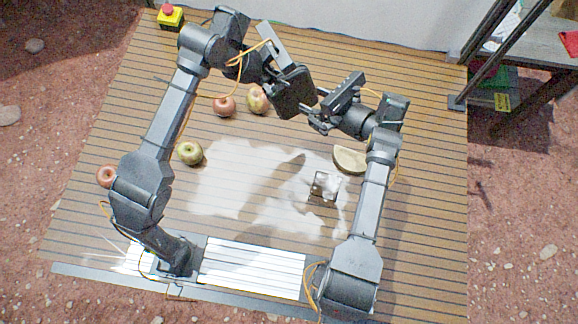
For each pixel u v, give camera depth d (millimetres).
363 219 616
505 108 1909
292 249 1062
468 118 2162
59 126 1979
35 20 2225
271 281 987
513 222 1940
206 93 1237
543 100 1725
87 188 1090
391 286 1041
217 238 1060
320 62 1314
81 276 1001
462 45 1316
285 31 1357
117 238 1042
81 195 1081
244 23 661
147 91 1225
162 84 1239
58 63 2125
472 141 2106
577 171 2078
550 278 1842
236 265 1003
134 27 2252
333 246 1072
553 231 1934
